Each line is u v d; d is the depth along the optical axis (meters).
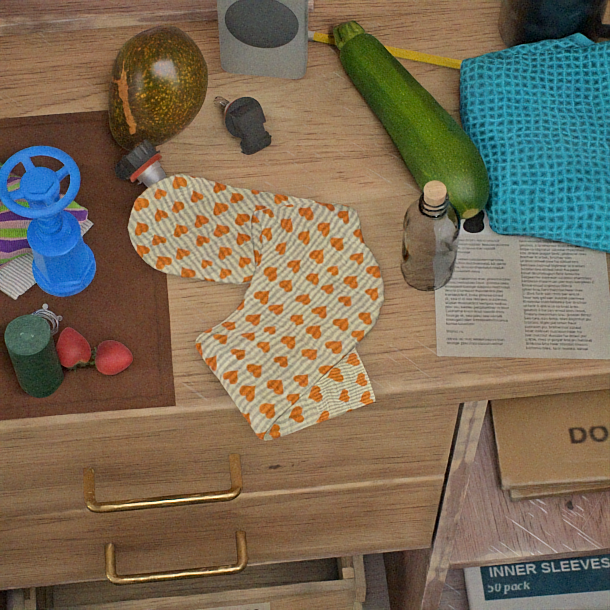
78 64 1.186
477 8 1.218
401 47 1.197
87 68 1.184
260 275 1.068
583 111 1.113
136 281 1.083
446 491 1.236
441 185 1.004
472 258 1.095
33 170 0.969
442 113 1.107
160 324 1.064
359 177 1.132
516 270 1.090
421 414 1.106
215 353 1.034
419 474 1.198
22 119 1.157
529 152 1.091
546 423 1.443
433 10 1.217
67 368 1.046
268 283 1.072
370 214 1.115
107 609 1.523
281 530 1.266
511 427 1.440
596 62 1.131
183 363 1.049
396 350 1.056
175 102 1.088
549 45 1.148
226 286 1.082
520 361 1.052
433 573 1.396
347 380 1.038
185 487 1.172
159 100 1.085
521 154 1.092
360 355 1.053
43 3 1.174
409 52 1.185
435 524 1.314
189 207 1.107
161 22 1.207
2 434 1.032
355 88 1.175
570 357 1.053
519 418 1.445
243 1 1.108
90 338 1.058
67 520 1.202
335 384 1.037
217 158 1.140
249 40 1.145
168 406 1.031
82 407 1.030
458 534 1.408
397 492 1.224
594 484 1.422
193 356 1.052
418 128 1.096
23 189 0.965
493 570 1.766
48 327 0.992
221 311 1.071
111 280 1.083
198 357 1.052
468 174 1.071
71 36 1.201
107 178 1.129
